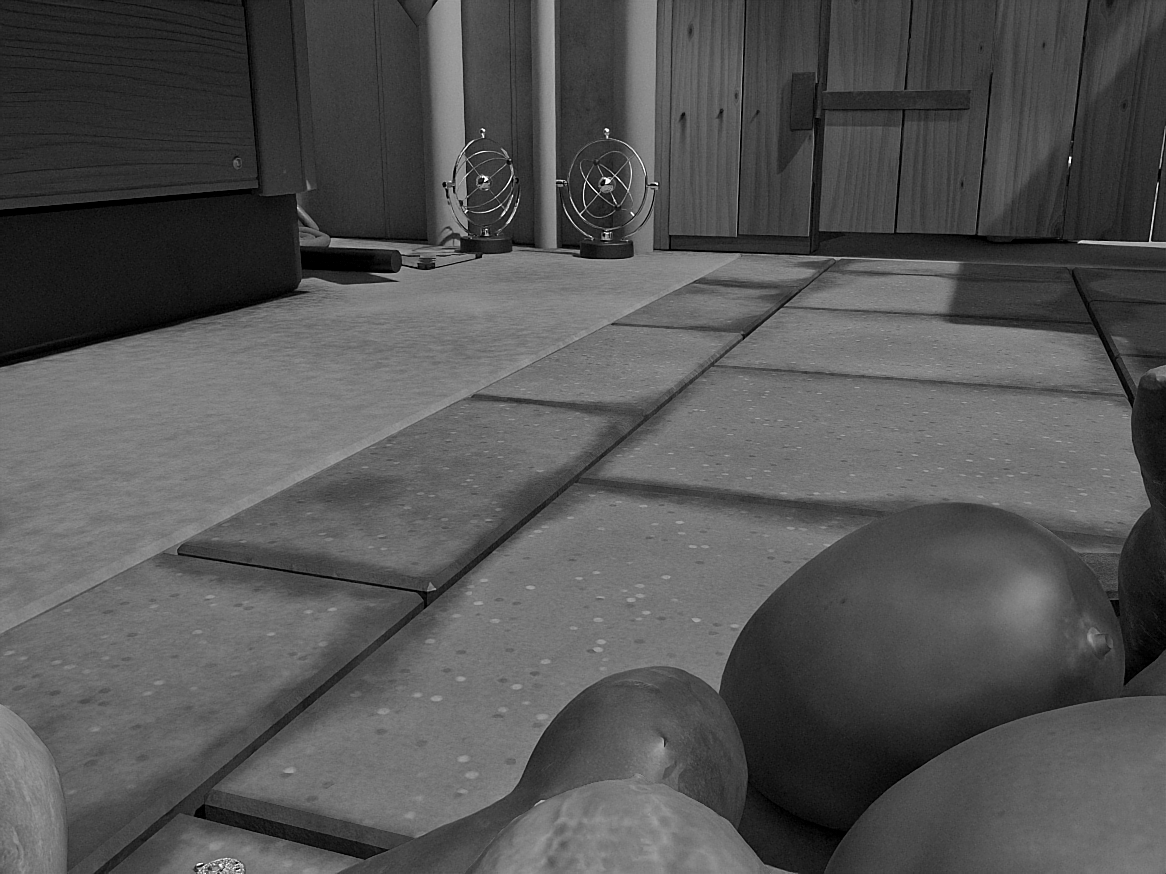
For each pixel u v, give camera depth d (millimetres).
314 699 488
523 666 500
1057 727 263
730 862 218
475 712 461
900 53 1905
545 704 468
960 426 897
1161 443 374
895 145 1947
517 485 753
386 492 739
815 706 345
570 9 2111
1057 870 232
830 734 341
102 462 803
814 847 375
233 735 445
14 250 1137
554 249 2171
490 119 2225
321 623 544
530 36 2152
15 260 1139
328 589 584
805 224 2037
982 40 1855
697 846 219
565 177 2202
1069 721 264
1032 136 1867
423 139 2212
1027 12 1822
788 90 1985
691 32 2017
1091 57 1807
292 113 1515
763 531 666
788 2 1947
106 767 423
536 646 520
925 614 331
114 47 1210
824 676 344
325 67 2322
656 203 2140
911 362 1140
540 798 286
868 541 366
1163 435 372
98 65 1191
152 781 414
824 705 342
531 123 2197
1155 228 1840
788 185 2029
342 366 1122
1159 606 447
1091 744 250
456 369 1107
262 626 541
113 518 689
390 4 2235
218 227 1434
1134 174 1830
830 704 341
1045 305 1493
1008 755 260
